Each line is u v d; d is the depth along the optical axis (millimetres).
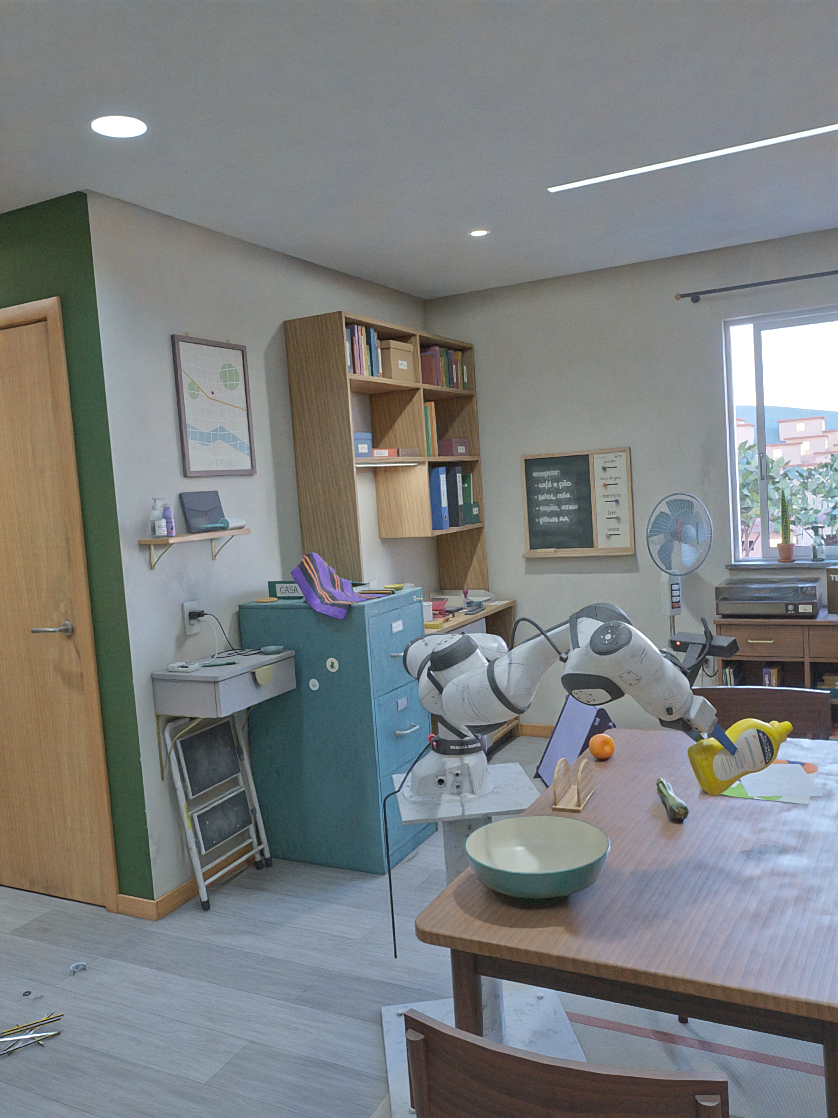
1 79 2169
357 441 3947
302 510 4014
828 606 4106
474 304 5022
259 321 3808
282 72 2235
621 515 4760
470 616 4543
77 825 3335
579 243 4104
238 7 1924
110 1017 2605
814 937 1342
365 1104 2162
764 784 1984
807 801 1872
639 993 1357
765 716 2631
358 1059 2334
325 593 3458
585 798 1944
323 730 3485
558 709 5041
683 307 4520
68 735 3307
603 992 1384
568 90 2457
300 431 3977
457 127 2660
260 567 3772
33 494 3262
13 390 3254
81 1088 2296
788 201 3667
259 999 2644
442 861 3517
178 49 2085
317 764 3514
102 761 3217
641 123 2728
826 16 2144
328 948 2911
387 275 4464
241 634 3619
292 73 2244
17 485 3295
